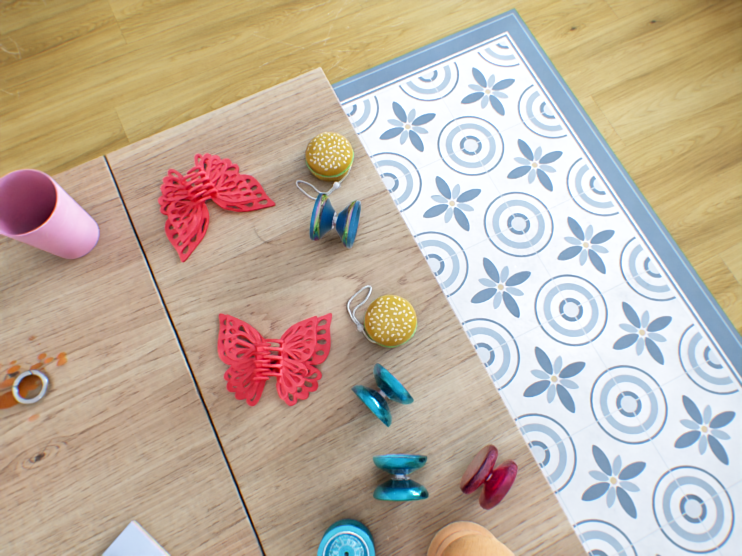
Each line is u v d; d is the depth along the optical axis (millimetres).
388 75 1563
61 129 1501
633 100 1552
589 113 1538
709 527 1236
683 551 1221
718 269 1412
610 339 1355
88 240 601
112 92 1536
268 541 536
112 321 596
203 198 599
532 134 1515
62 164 1471
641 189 1474
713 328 1366
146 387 576
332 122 670
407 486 507
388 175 1474
